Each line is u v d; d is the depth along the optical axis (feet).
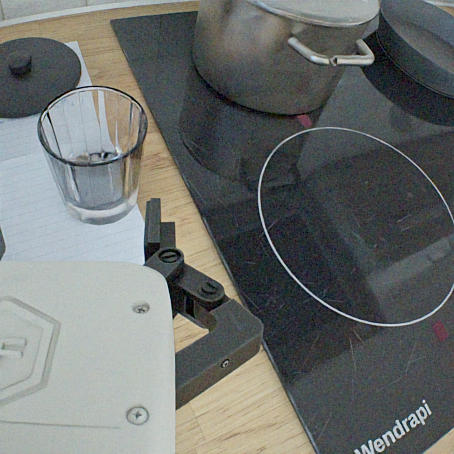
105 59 1.272
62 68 1.153
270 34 1.008
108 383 0.298
